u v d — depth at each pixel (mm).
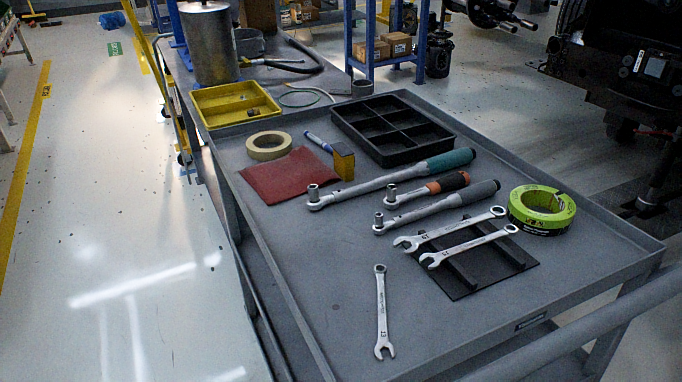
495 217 815
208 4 1457
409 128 1106
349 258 770
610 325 528
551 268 736
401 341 626
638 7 1843
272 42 2051
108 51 4756
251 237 1344
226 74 1524
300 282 726
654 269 746
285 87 1579
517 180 956
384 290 698
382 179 929
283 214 879
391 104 1284
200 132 1302
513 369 478
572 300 665
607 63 1864
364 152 1076
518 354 492
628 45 1830
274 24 2189
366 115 1235
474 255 761
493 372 474
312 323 657
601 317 530
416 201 903
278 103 1463
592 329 519
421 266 747
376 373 586
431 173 970
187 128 2356
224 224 1902
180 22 2006
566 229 804
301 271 747
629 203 2272
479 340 596
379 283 710
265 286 1176
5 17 3782
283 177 980
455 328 642
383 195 924
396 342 625
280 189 940
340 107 1218
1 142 2890
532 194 865
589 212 848
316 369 969
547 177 919
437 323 650
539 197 867
